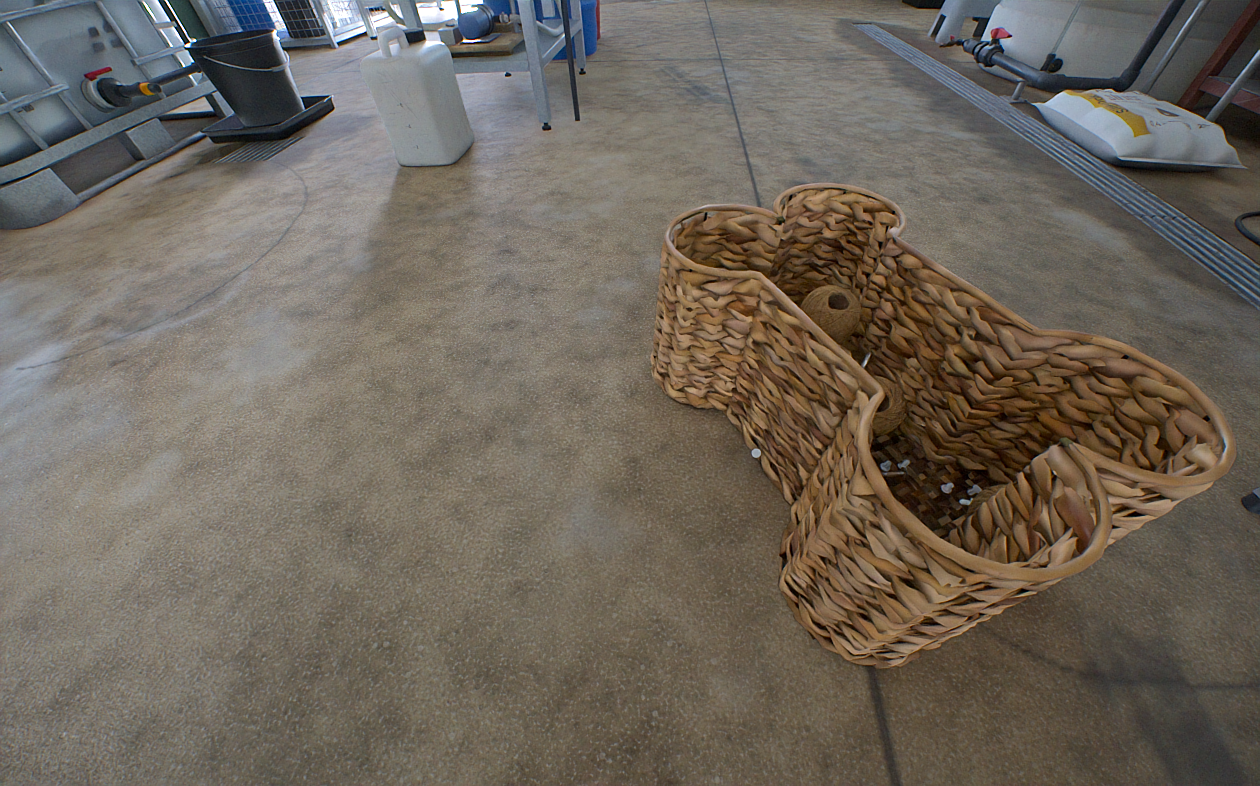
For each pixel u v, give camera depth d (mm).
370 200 1115
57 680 403
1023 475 334
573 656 419
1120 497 306
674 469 556
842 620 380
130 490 552
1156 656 397
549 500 531
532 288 827
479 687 403
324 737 377
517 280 847
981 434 489
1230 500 500
